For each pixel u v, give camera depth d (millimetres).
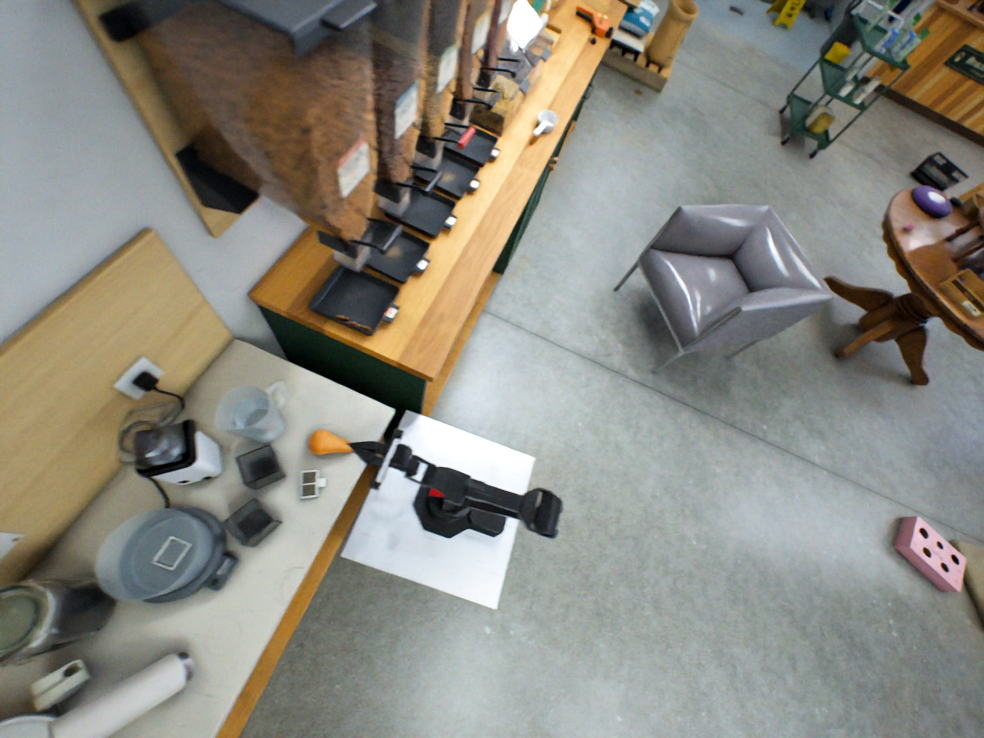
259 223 1076
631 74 3989
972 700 2041
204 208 862
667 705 1711
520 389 2202
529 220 2603
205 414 1042
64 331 694
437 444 1284
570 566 1863
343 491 1040
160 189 773
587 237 2856
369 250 1308
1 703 748
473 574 1147
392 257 1318
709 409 2449
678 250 2279
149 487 946
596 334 2494
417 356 1189
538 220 2813
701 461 2276
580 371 2347
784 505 2279
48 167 594
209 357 1082
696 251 2277
